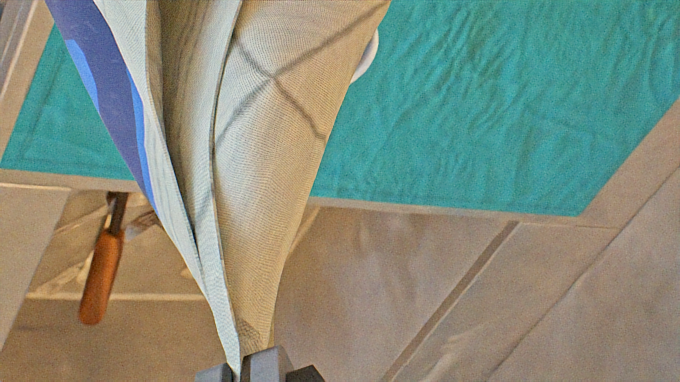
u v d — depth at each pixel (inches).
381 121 28.03
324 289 45.42
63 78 22.74
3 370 40.53
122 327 45.00
